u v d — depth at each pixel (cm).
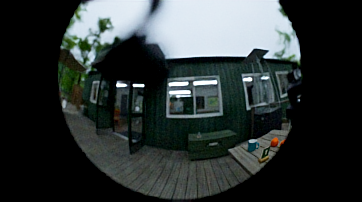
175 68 254.5
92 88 281.8
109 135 166.5
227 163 81.5
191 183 49.5
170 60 7.3
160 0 7.5
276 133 32.8
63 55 80.9
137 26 5.6
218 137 128.7
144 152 137.3
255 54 116.9
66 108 127.4
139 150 141.3
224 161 91.0
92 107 241.7
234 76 221.3
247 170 15.8
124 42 5.2
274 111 66.0
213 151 117.5
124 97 574.2
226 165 76.5
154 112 214.9
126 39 5.3
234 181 30.5
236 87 209.2
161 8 6.4
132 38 5.1
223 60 243.0
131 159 94.0
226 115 186.3
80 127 100.8
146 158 113.1
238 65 230.3
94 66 208.5
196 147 126.8
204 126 185.3
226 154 108.3
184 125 192.9
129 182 32.0
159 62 6.5
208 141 128.4
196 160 115.5
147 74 6.1
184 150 166.1
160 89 236.9
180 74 244.8
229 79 219.5
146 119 208.4
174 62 261.2
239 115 179.8
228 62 238.4
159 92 234.1
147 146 173.8
